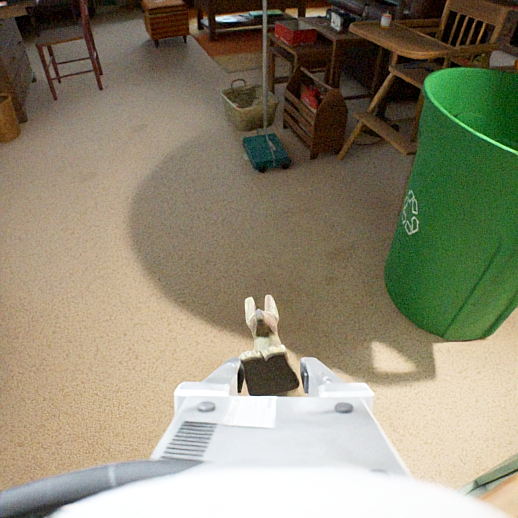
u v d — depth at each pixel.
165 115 2.496
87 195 1.907
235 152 2.161
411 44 1.342
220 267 1.571
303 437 0.098
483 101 1.211
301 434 0.100
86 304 1.438
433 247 1.121
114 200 1.874
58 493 0.070
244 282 1.518
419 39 1.400
